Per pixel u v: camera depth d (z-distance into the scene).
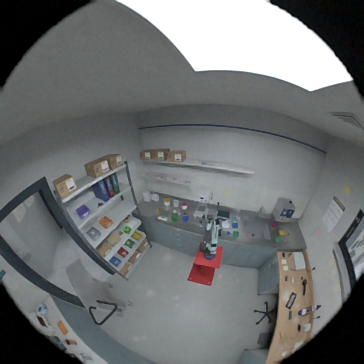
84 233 1.100
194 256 1.957
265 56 0.132
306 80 0.115
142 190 2.294
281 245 1.112
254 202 1.641
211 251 1.192
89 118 0.965
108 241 1.347
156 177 1.949
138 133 1.867
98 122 1.104
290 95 0.351
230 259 1.618
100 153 1.266
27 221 0.850
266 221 1.587
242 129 1.257
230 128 1.318
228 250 1.520
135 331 0.672
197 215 1.868
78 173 1.015
